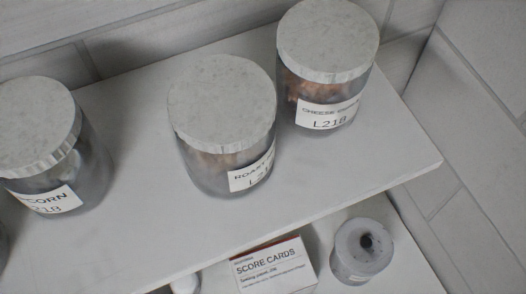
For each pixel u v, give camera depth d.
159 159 0.472
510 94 0.624
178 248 0.426
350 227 0.932
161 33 0.505
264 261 0.966
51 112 0.367
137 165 0.469
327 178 0.457
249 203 0.446
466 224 0.840
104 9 0.448
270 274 0.952
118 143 0.482
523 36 0.570
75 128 0.367
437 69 0.756
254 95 0.371
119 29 0.476
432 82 0.781
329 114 0.434
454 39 0.691
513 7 0.568
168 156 0.473
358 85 0.416
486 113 0.683
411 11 0.669
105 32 0.472
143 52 0.517
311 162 0.466
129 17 0.469
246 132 0.354
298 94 0.423
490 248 0.796
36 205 0.404
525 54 0.577
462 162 0.783
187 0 0.481
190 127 0.358
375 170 0.460
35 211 0.431
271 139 0.404
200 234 0.432
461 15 0.658
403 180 0.467
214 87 0.376
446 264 0.965
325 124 0.449
